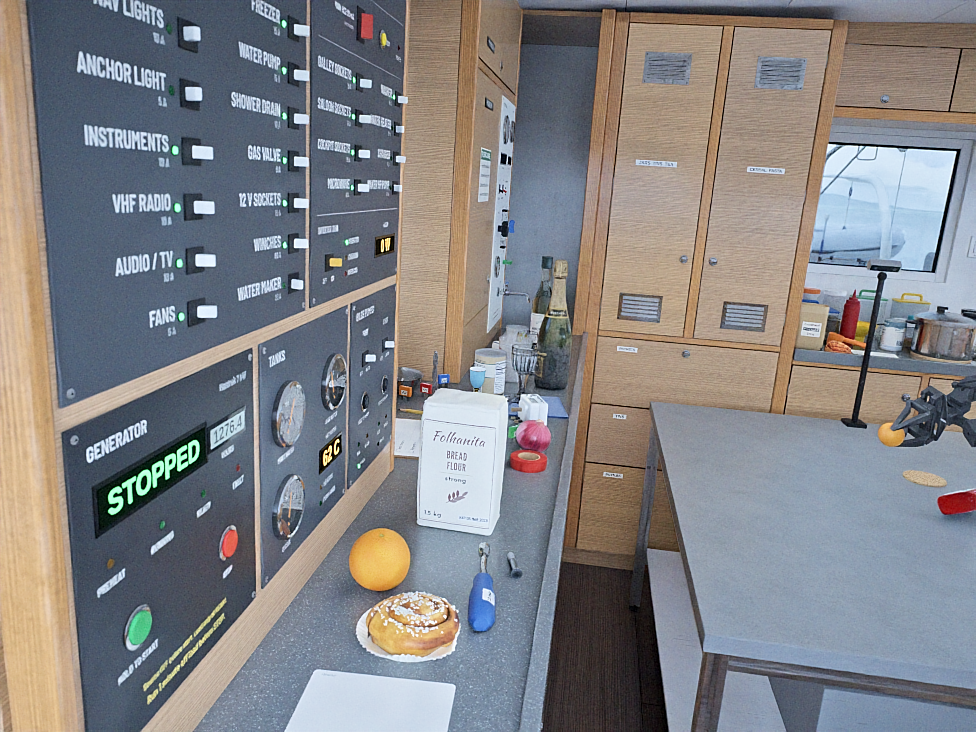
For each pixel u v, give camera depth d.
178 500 0.607
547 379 1.881
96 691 0.524
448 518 1.092
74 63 0.443
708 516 1.603
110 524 0.520
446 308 1.851
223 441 0.672
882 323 2.925
